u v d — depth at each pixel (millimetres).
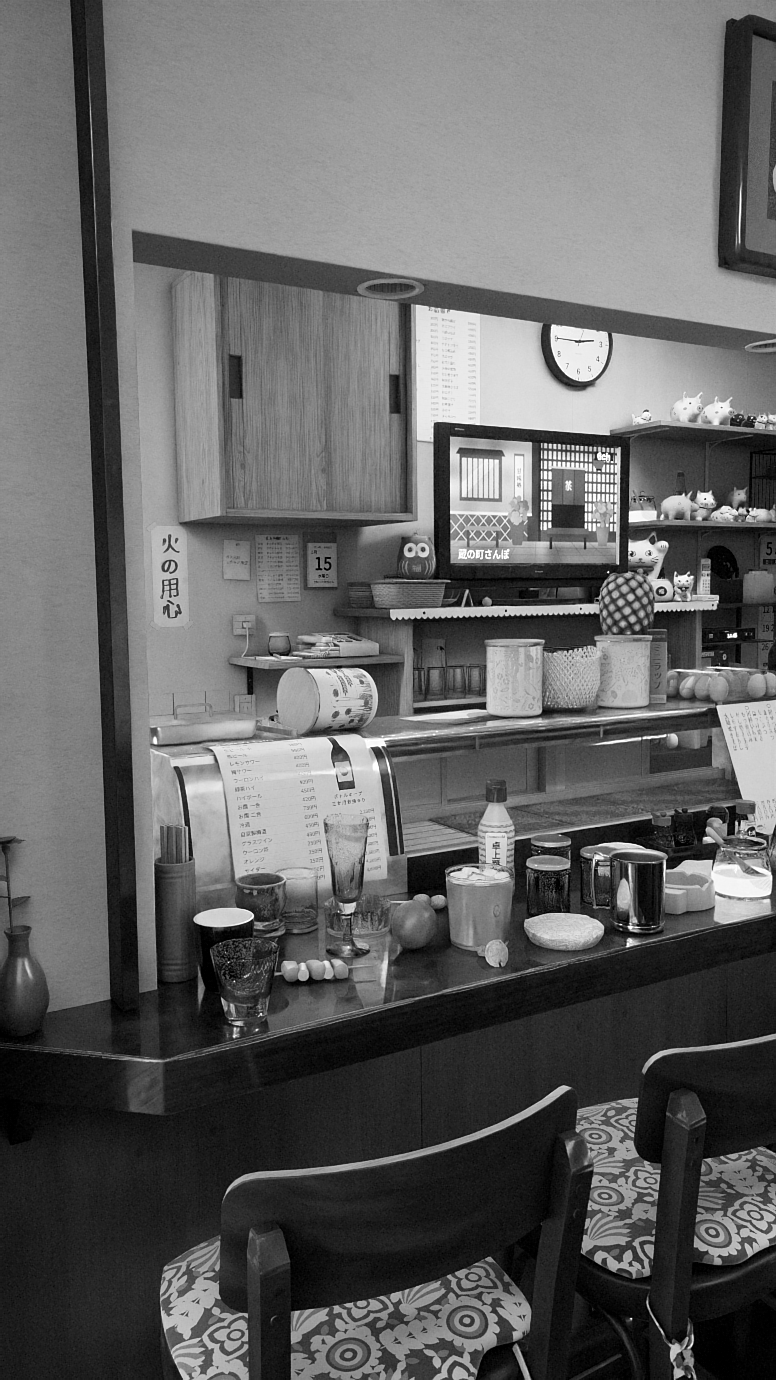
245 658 3241
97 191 1326
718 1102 1293
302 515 3033
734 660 4458
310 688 1984
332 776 1903
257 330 2933
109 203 1334
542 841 1946
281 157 1509
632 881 1698
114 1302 1494
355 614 3352
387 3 1576
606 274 1822
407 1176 1041
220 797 1794
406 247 1621
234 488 2932
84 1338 1476
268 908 1643
